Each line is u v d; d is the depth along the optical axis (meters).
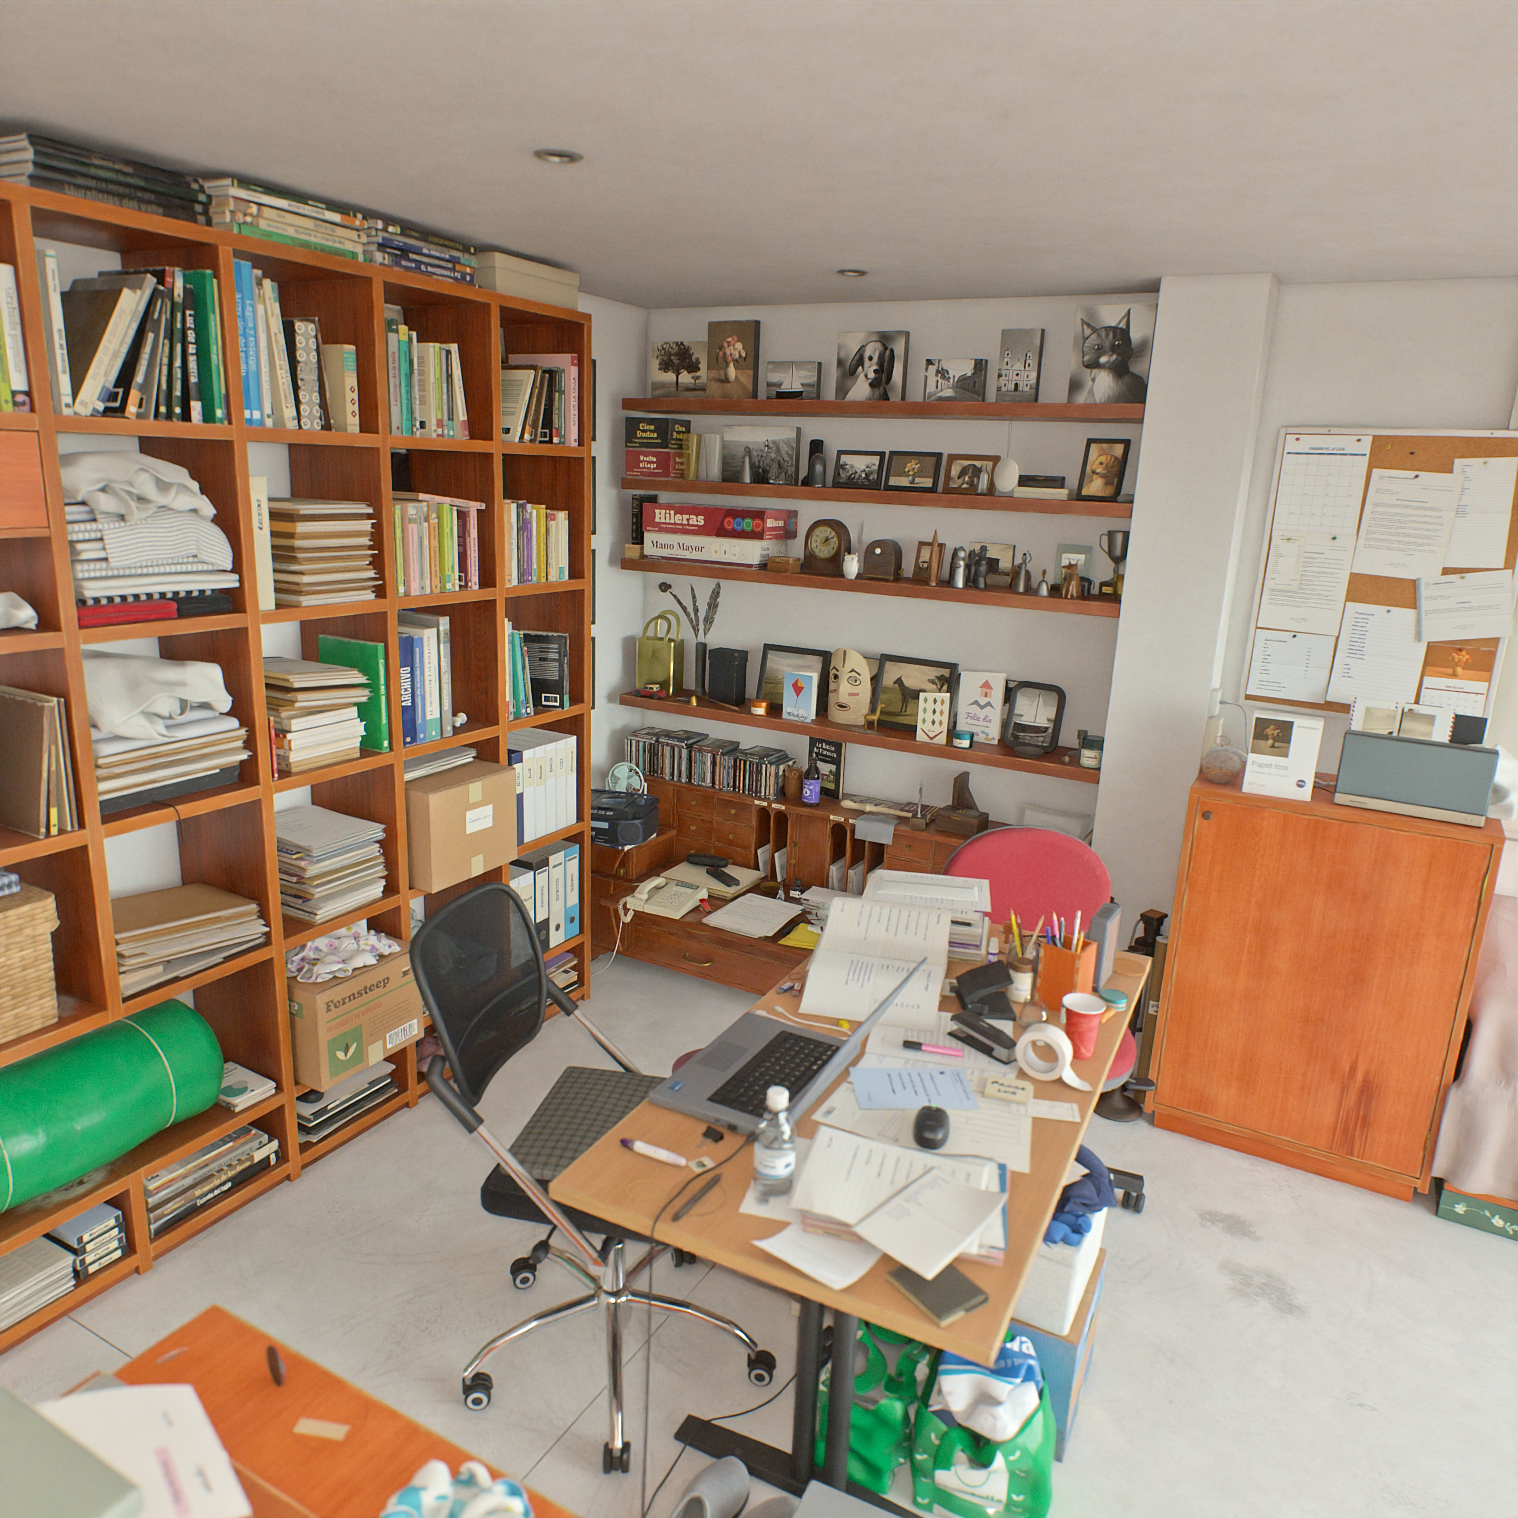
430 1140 3.066
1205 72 1.531
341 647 2.915
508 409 3.200
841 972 2.391
